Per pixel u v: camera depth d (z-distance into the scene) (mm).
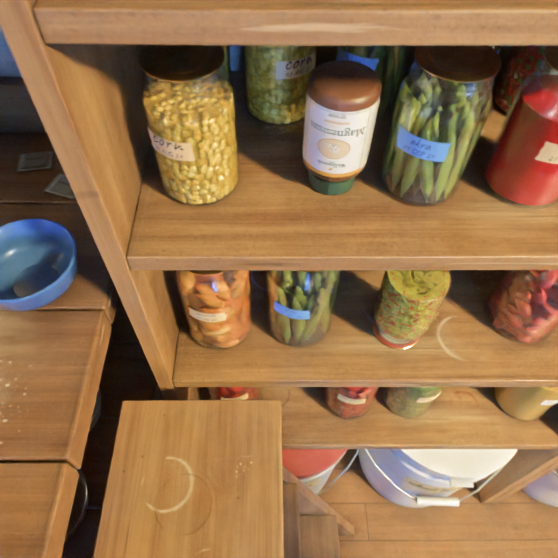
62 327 482
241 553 505
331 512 1006
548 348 673
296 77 498
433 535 1183
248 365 656
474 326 694
